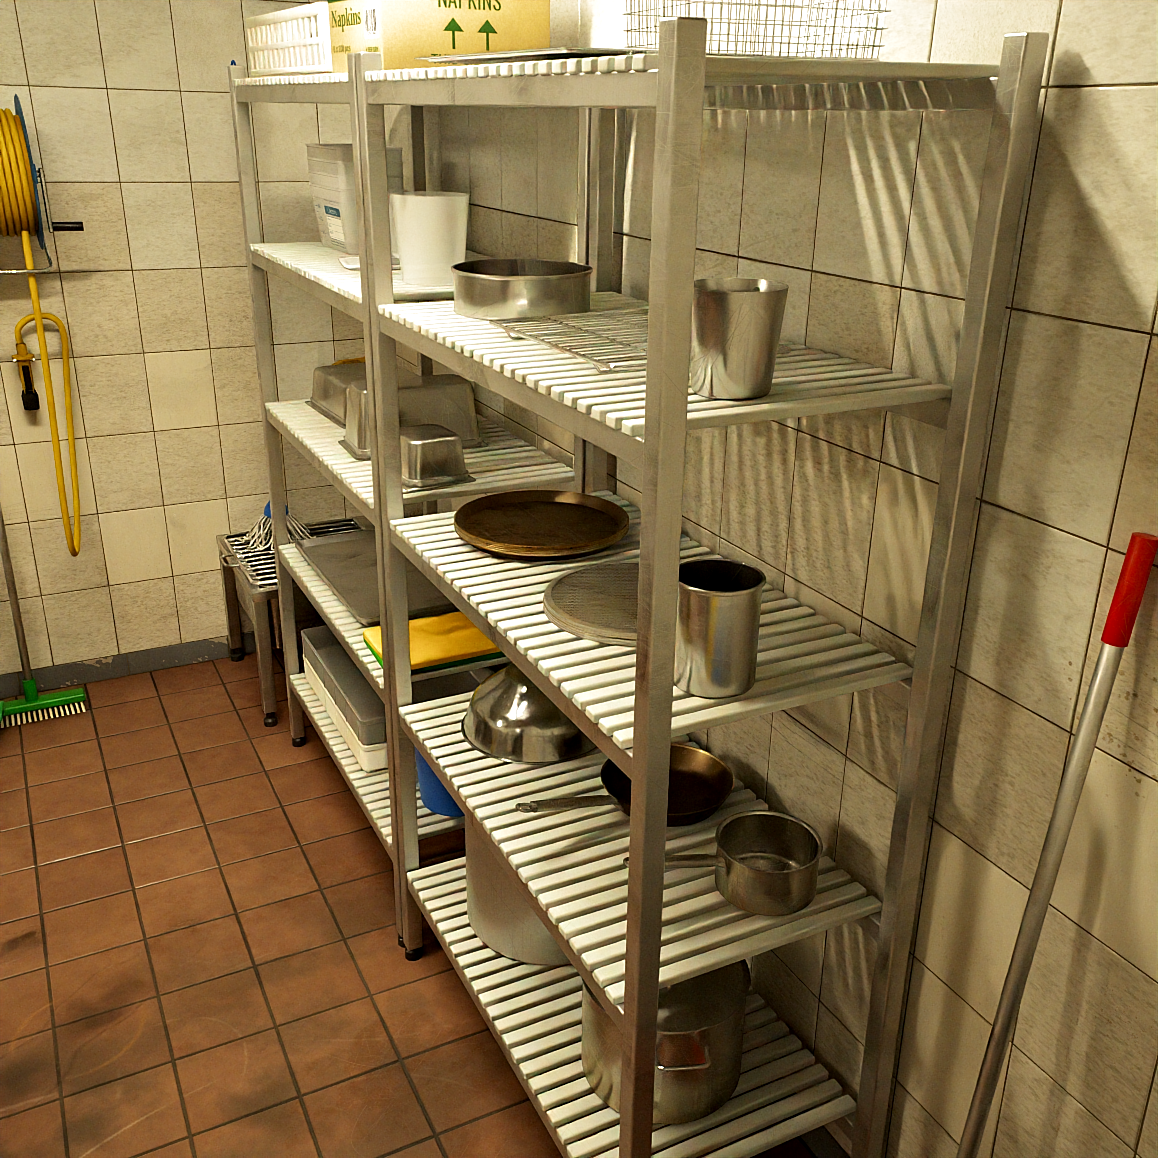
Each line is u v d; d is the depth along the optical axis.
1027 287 1.418
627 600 1.827
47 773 3.374
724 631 1.529
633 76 1.199
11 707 3.598
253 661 4.065
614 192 2.273
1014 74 1.315
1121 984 1.462
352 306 2.241
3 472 3.558
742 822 1.890
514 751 2.190
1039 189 1.381
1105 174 1.300
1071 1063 1.560
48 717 3.683
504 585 1.937
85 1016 2.486
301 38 2.378
